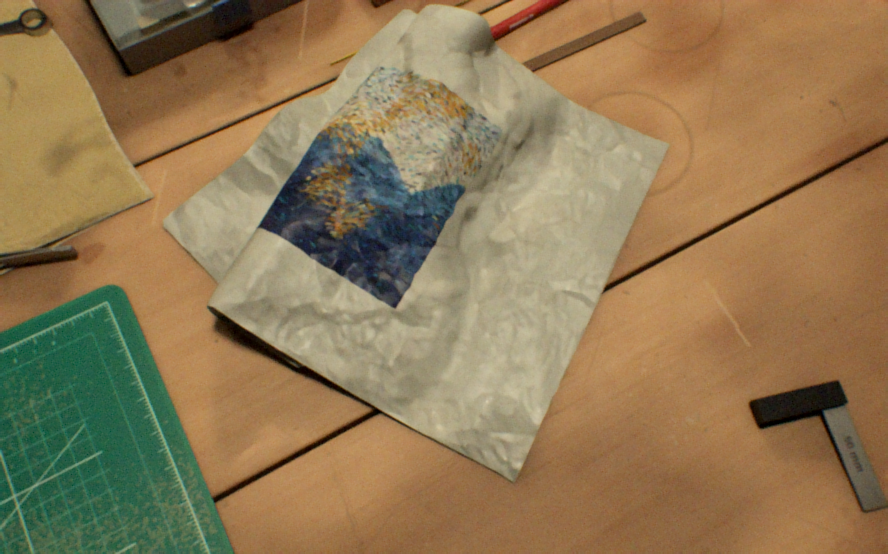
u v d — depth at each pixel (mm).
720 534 377
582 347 411
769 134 460
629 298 422
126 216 439
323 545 375
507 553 373
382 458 390
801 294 423
